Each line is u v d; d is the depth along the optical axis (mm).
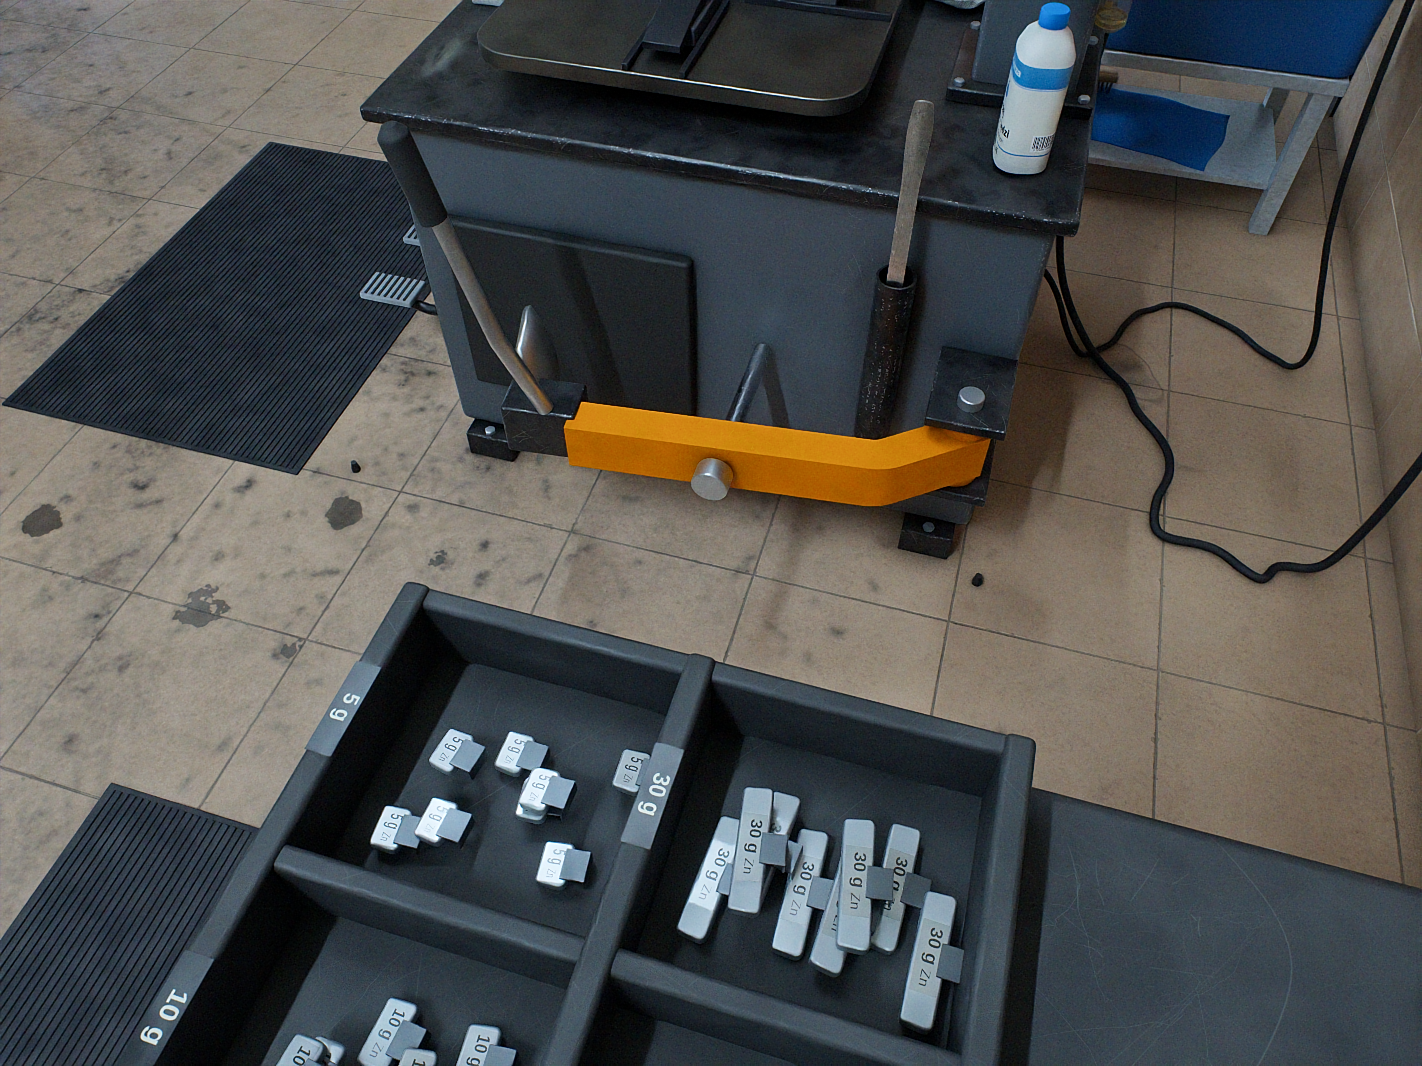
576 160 1328
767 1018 335
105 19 2816
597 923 351
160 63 2665
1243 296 2060
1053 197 1204
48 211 2266
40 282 2113
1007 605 1604
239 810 1404
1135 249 2156
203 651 1562
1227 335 1988
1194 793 1410
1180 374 1922
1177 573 1639
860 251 1308
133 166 2373
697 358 1527
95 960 1279
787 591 1623
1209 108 2298
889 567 1651
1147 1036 367
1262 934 389
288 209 2256
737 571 1648
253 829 1384
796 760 434
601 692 448
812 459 1300
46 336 2010
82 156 2400
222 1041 360
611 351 1536
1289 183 2088
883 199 1221
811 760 434
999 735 396
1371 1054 363
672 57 1281
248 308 2050
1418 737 1455
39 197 2299
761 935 390
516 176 1374
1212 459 1790
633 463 1365
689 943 388
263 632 1582
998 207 1193
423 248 1521
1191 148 2198
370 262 2140
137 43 2732
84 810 1406
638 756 422
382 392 1907
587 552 1673
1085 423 1845
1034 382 1911
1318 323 1783
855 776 429
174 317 2037
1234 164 2161
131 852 1364
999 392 1322
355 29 2772
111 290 2095
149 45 2725
